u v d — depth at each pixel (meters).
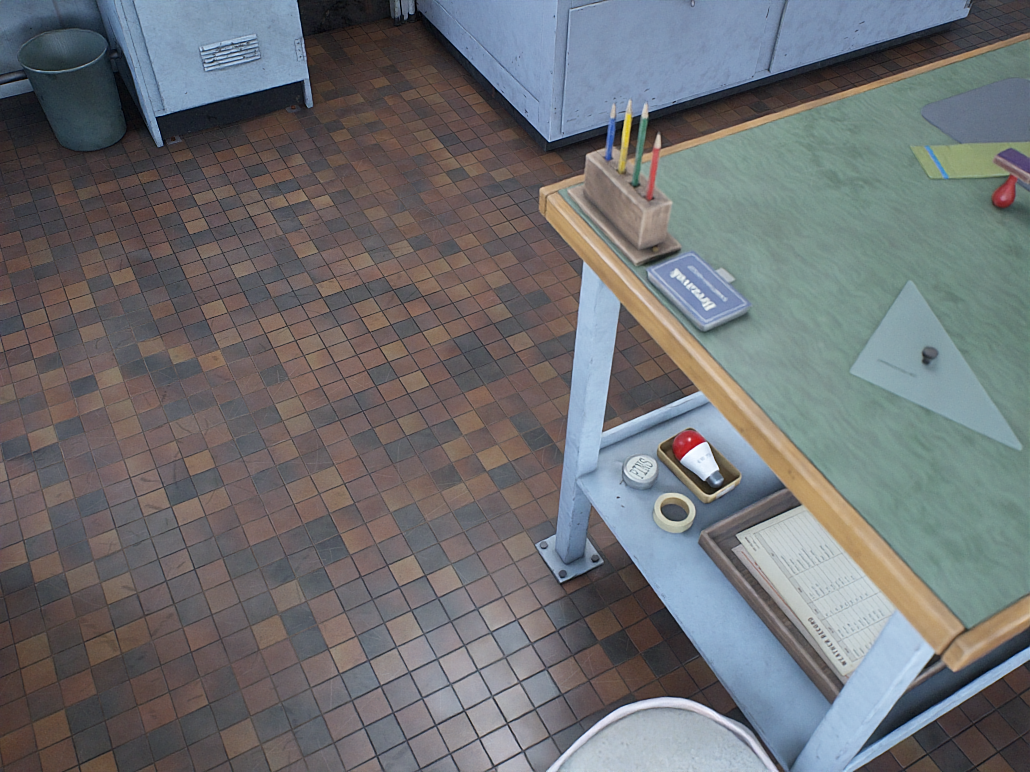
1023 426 0.991
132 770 1.581
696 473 1.622
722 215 1.216
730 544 1.542
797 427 0.984
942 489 0.935
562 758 1.227
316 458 2.021
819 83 3.072
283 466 2.005
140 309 2.311
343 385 2.161
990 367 1.047
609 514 1.587
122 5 2.449
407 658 1.724
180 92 2.666
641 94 2.752
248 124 2.848
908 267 1.156
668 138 2.846
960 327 1.088
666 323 1.084
